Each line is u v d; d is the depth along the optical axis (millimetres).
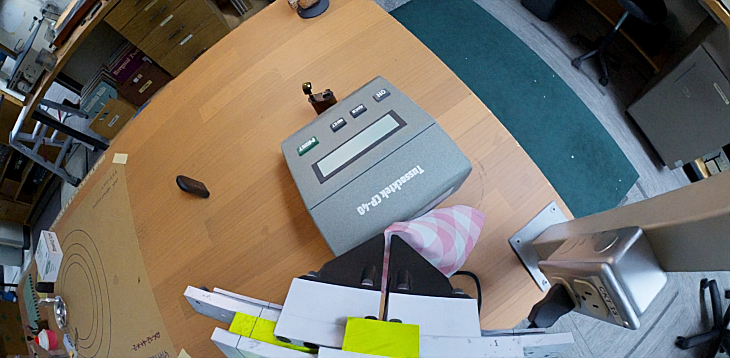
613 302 120
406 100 325
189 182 410
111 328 420
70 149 2038
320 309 114
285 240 400
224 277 402
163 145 509
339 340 102
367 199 285
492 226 347
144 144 526
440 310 114
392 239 179
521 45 1327
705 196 80
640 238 121
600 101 1150
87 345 423
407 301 119
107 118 1517
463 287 334
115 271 455
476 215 347
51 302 470
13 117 1432
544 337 106
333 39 487
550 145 1156
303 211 407
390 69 444
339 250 276
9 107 1395
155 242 449
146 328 404
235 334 100
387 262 285
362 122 333
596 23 1270
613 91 1144
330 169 309
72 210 548
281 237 402
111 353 404
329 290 123
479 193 363
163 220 458
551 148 1152
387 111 327
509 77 1291
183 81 550
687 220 86
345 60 467
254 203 426
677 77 651
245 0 1698
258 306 129
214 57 547
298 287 123
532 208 341
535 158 1158
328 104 418
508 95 1266
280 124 457
